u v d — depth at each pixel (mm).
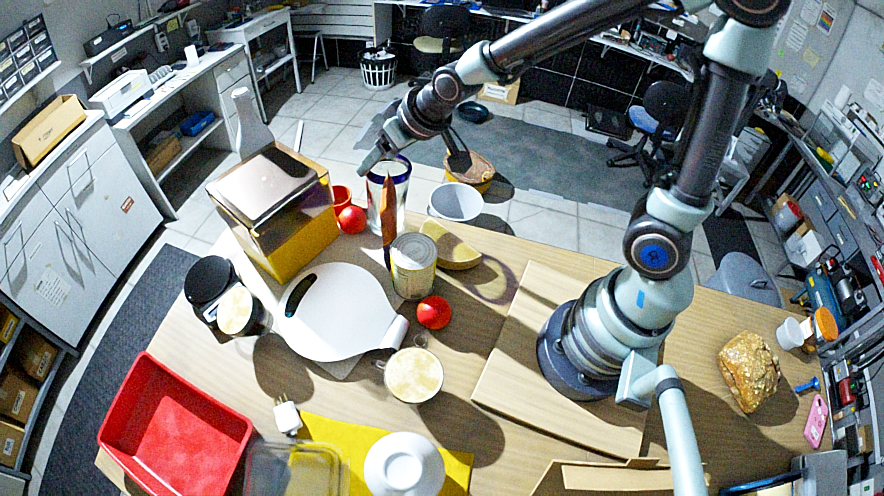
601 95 2796
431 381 438
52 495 604
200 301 518
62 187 933
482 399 482
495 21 2549
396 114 430
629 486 251
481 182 1918
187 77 1525
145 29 1237
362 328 530
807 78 1746
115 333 1266
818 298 1429
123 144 1316
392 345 510
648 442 449
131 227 1440
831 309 1293
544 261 675
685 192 257
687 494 158
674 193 266
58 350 1005
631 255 318
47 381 884
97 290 1240
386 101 2778
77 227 1065
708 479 393
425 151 2342
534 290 612
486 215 1994
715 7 1781
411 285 549
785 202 2069
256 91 2244
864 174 1168
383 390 493
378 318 544
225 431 413
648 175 2290
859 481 598
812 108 1855
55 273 951
